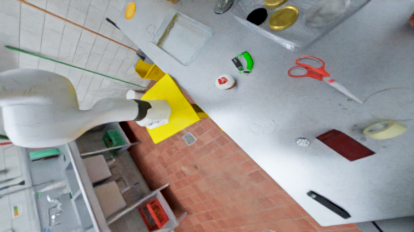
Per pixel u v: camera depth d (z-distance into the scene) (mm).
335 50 300
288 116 355
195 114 488
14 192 1345
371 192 282
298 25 333
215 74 464
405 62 250
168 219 1631
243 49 408
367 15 272
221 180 1489
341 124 301
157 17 606
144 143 2240
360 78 282
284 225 1174
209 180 1576
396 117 259
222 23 440
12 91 219
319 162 325
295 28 336
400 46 252
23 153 1660
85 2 970
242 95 418
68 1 925
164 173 2006
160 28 600
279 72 360
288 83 351
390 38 258
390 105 262
